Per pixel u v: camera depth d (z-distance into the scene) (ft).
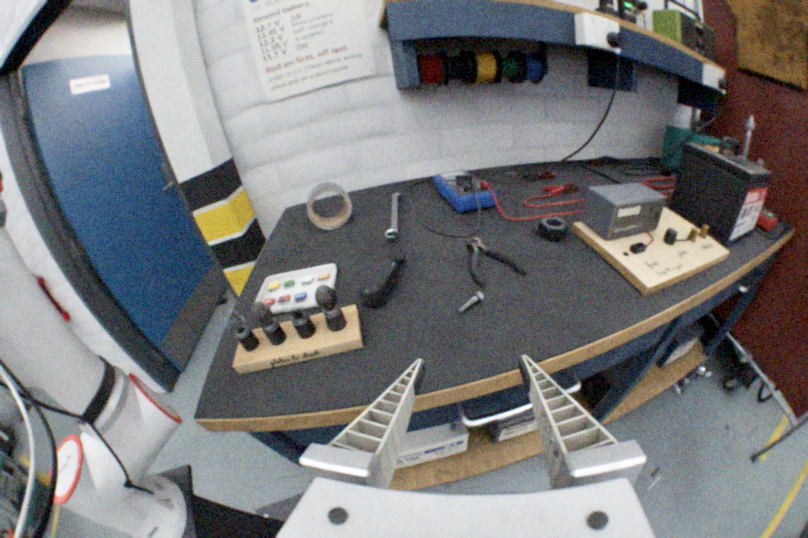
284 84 1.861
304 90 1.932
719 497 1.337
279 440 1.169
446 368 0.905
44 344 0.386
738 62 1.066
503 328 1.003
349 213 1.872
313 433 1.179
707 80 1.370
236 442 3.373
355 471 0.267
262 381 0.939
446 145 2.456
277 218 2.608
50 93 1.210
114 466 0.569
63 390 0.439
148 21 0.893
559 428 0.316
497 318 1.047
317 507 0.209
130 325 3.493
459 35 1.325
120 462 0.554
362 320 1.145
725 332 2.198
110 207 3.098
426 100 2.175
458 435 2.237
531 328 0.979
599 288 1.073
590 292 1.066
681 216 1.397
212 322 5.800
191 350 4.966
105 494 0.470
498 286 1.193
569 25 1.273
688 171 1.232
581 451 0.239
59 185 1.893
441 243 1.540
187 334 4.956
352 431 0.360
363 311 1.188
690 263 0.992
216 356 1.062
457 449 2.469
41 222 1.651
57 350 0.441
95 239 2.755
